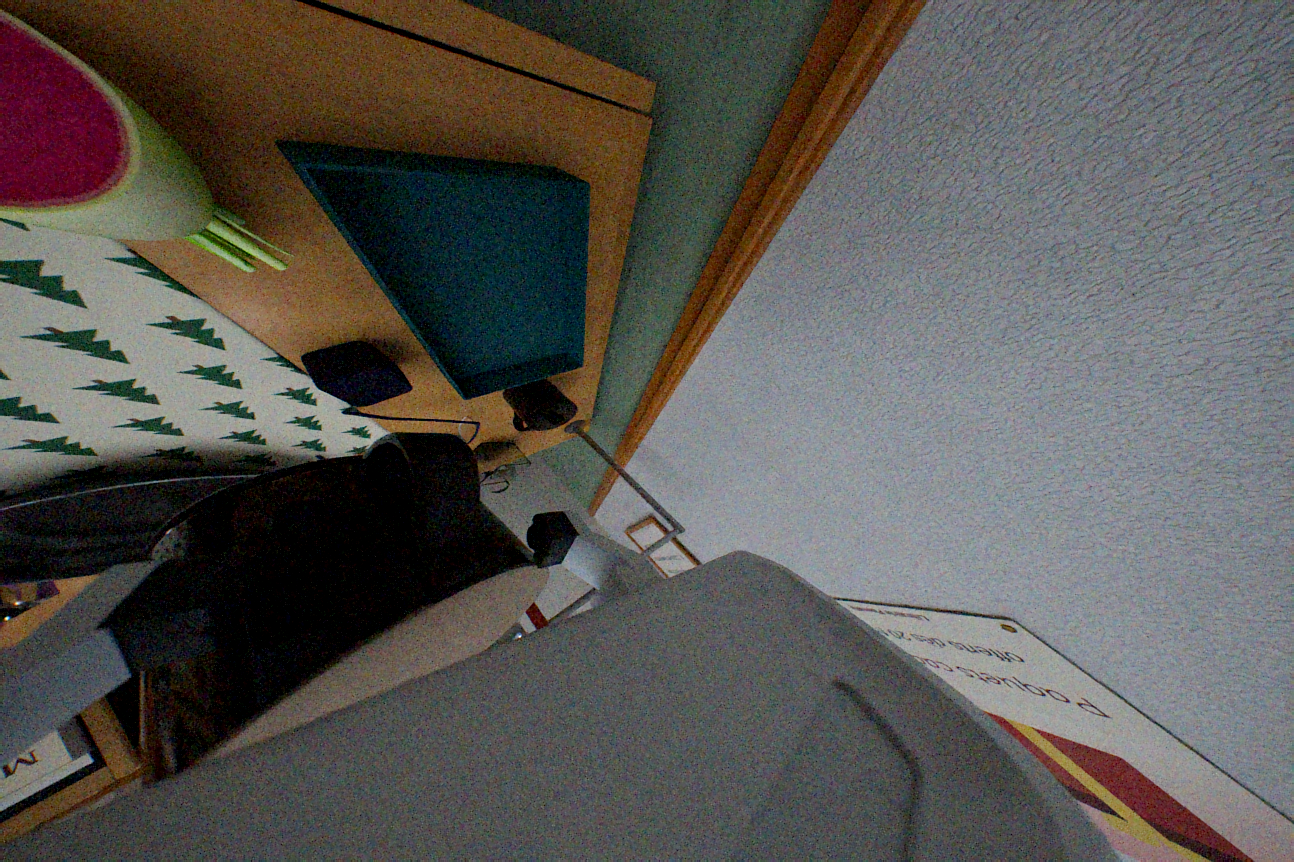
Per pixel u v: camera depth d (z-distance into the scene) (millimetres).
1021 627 273
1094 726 275
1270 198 115
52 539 250
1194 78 113
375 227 194
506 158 202
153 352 188
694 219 285
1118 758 276
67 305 155
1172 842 283
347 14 151
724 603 71
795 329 274
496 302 290
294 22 125
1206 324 138
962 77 147
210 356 206
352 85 146
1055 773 337
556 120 199
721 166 244
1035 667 285
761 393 342
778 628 69
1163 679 222
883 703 57
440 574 66
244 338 207
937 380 220
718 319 320
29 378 169
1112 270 147
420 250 218
